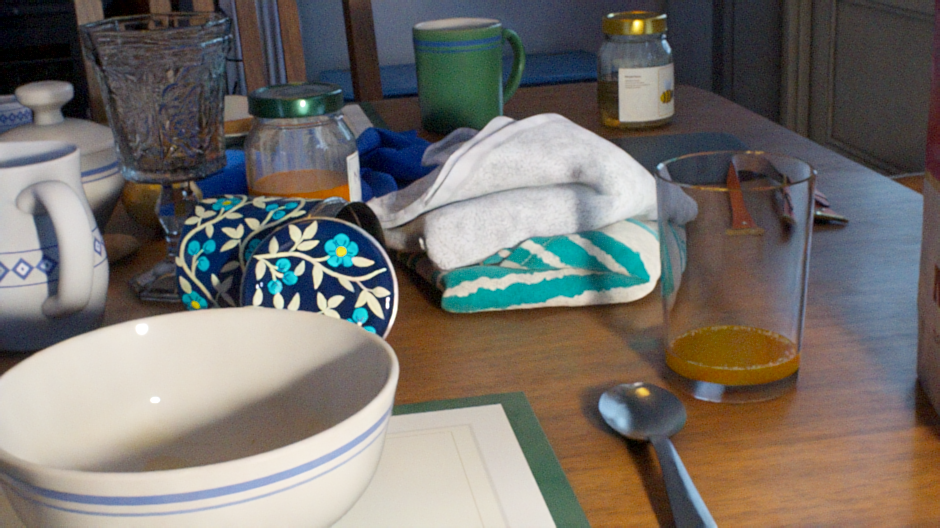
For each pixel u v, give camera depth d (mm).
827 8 3201
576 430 585
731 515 506
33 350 712
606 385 631
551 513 504
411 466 548
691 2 3627
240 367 549
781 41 3363
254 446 537
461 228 728
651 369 647
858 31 3081
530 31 3799
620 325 707
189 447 538
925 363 598
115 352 535
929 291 588
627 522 505
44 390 508
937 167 569
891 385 614
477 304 727
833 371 633
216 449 538
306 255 652
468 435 574
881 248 811
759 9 3326
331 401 532
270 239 651
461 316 734
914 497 512
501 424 583
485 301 726
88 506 414
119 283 824
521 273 730
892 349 656
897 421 577
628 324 708
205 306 697
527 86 3441
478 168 734
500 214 729
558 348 680
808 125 3382
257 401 548
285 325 544
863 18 3049
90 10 1721
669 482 512
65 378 518
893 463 539
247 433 542
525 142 738
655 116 1165
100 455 521
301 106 810
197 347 548
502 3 3760
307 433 533
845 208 899
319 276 652
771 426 579
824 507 508
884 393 606
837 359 647
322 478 434
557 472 537
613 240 730
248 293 648
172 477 406
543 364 661
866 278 759
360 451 447
